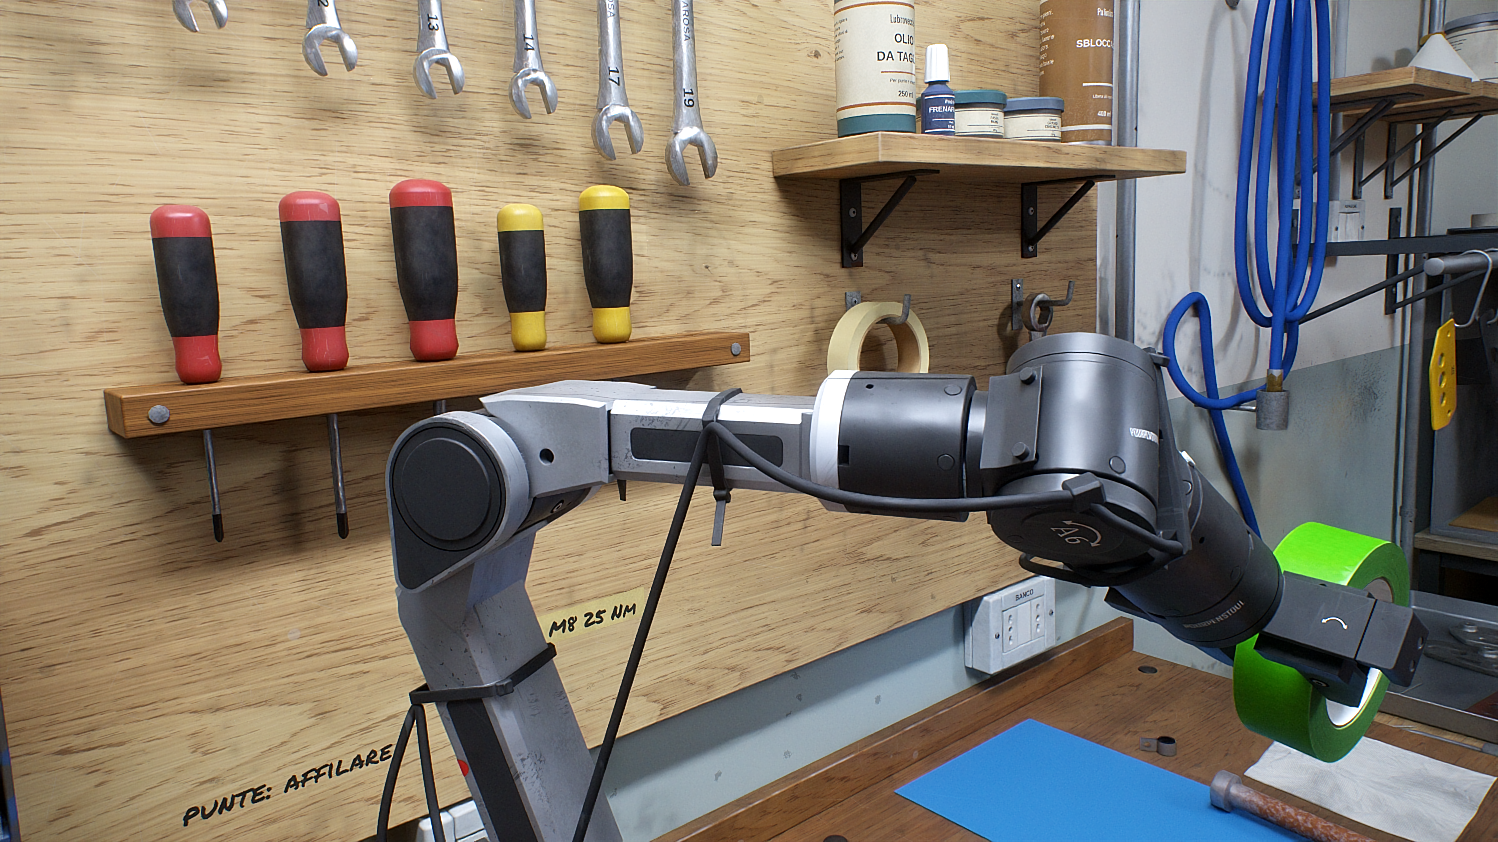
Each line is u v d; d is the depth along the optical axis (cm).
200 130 55.6
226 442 57.6
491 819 46.9
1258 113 140.8
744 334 74.8
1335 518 169.9
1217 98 133.2
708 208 78.0
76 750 54.3
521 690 47.2
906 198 92.3
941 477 37.4
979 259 99.8
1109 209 119.2
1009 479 36.7
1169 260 128.9
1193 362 135.1
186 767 57.7
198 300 52.8
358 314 61.7
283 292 58.9
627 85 72.5
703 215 77.7
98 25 52.4
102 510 54.1
